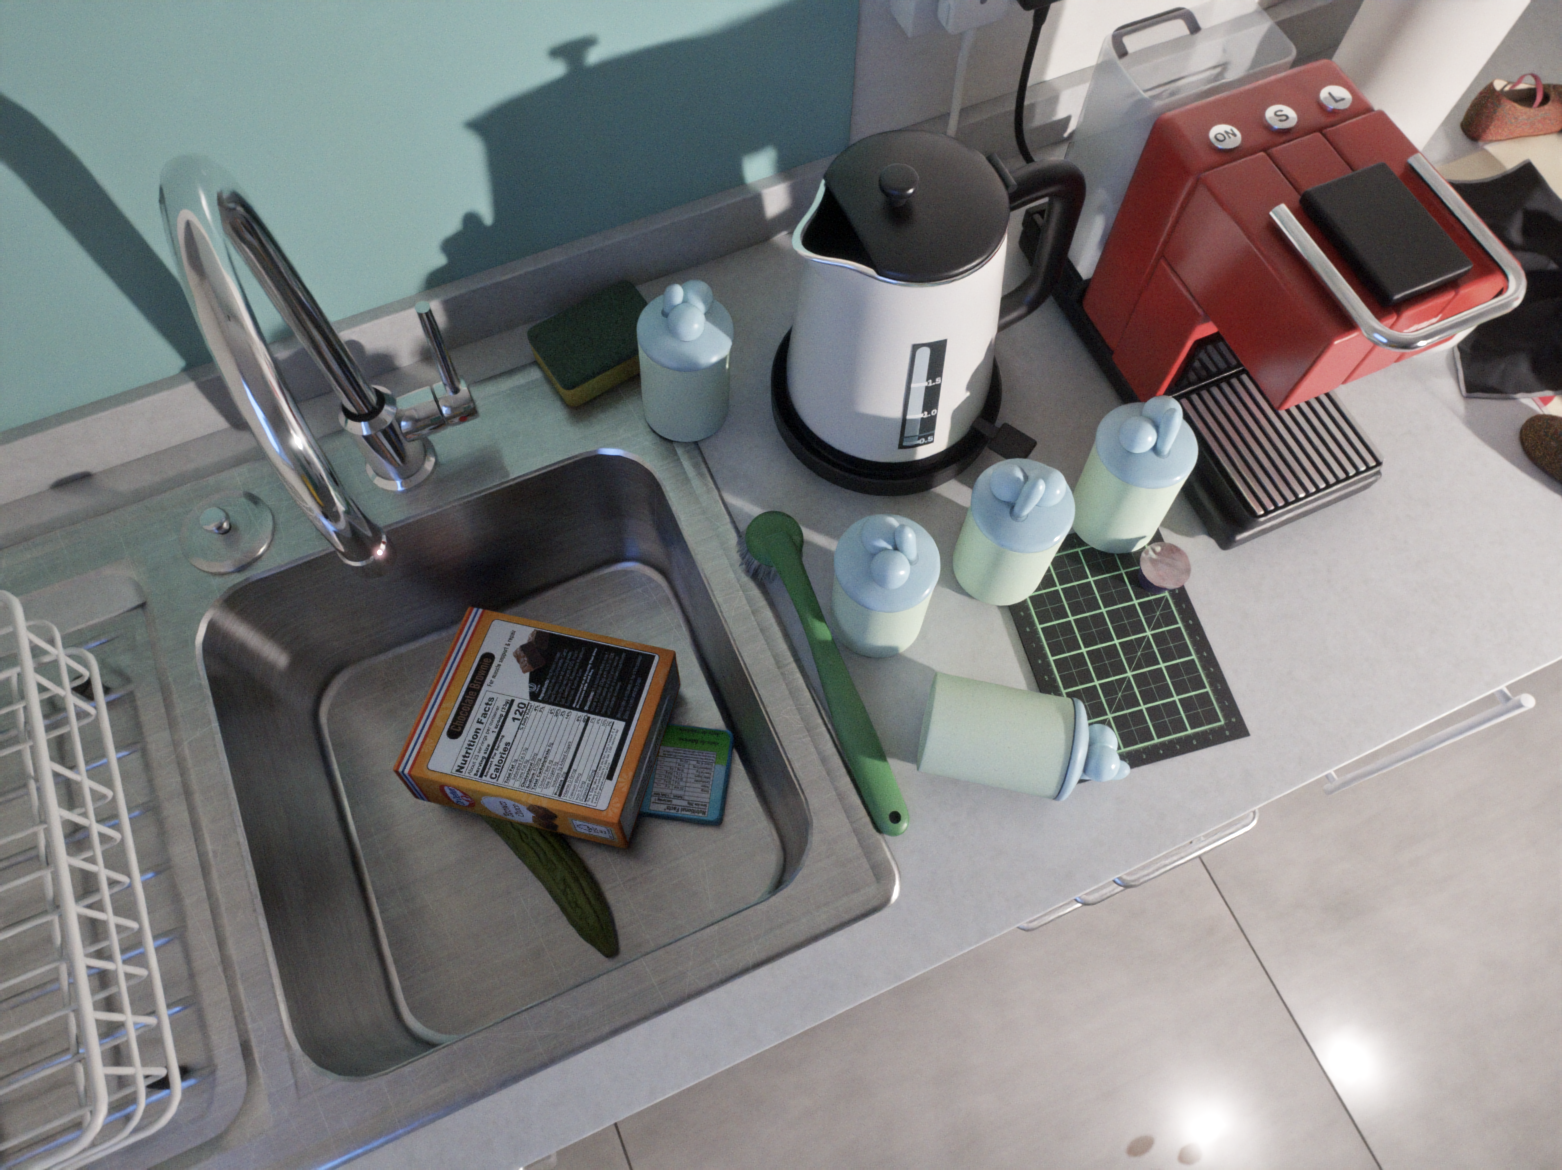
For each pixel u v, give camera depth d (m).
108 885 0.689
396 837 0.869
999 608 0.772
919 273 0.620
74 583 0.770
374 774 0.889
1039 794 0.684
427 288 0.803
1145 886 1.571
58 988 0.666
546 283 0.834
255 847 0.708
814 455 0.795
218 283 0.442
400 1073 0.644
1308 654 0.761
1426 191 0.635
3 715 0.735
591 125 0.736
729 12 0.704
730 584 0.774
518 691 0.837
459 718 0.824
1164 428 0.682
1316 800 1.625
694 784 0.871
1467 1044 1.491
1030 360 0.858
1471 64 0.850
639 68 0.712
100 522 0.786
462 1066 0.646
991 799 0.717
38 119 0.579
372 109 0.656
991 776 0.677
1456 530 0.802
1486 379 0.854
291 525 0.789
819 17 0.738
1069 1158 1.428
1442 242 0.610
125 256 0.672
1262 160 0.649
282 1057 0.646
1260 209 0.634
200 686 0.739
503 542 0.868
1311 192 0.624
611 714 0.828
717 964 0.670
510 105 0.695
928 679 0.750
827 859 0.698
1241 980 1.520
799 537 0.756
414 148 0.693
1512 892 1.574
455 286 0.806
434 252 0.776
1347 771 1.643
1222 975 1.523
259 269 0.588
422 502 0.798
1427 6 0.815
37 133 0.585
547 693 0.837
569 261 0.824
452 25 0.631
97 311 0.698
